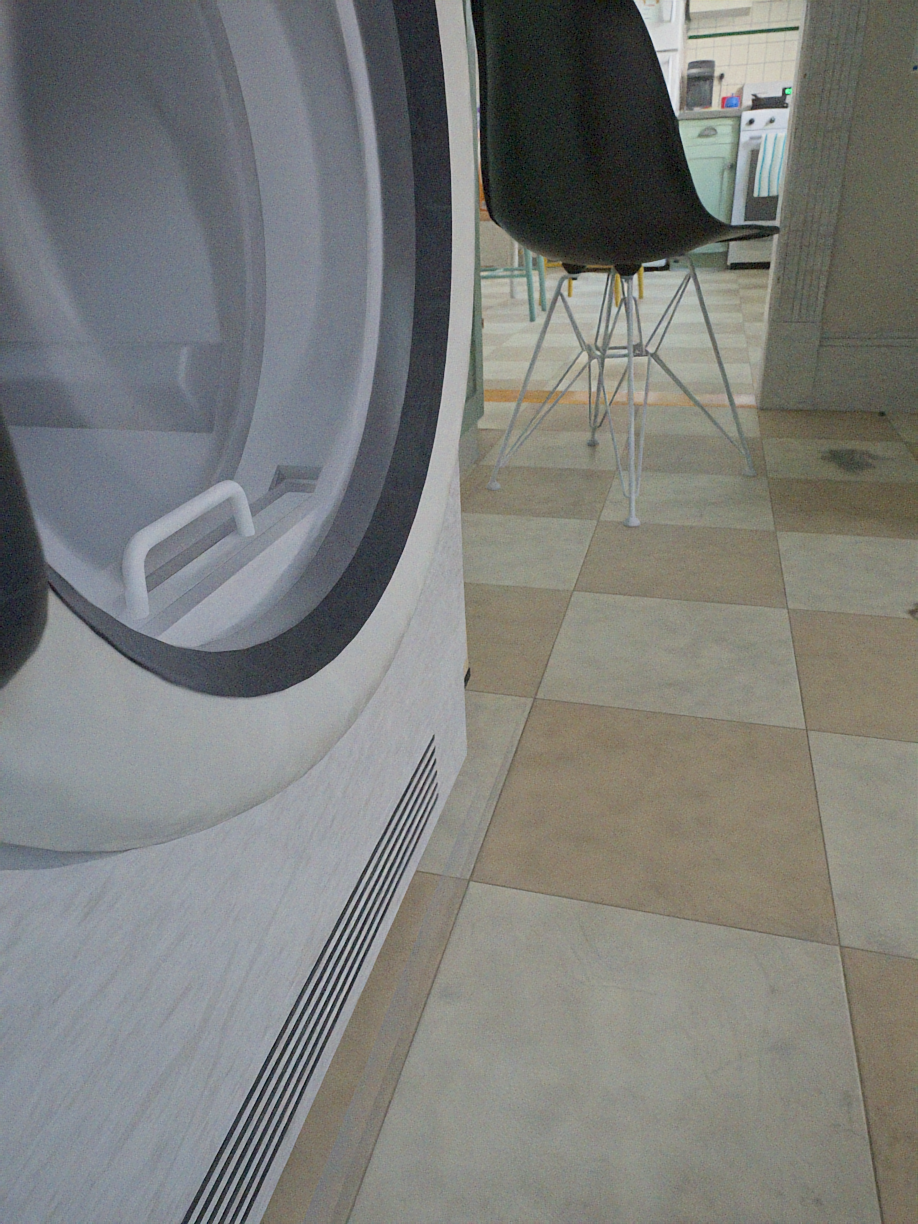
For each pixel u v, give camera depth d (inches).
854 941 25.83
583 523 58.57
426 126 18.35
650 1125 21.05
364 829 22.39
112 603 14.69
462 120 18.79
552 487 65.81
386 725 23.36
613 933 26.48
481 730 36.68
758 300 160.08
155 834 10.60
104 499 24.35
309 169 19.69
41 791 8.27
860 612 45.10
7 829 8.64
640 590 48.61
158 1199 14.17
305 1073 20.25
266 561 16.71
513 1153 20.57
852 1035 23.02
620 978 24.97
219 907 15.28
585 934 26.49
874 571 49.65
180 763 10.04
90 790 8.78
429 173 18.81
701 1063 22.47
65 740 8.18
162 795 9.93
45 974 11.02
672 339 124.74
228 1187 16.81
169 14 20.75
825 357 81.74
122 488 24.36
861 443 73.15
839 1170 19.92
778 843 29.75
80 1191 12.13
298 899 18.64
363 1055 23.07
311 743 13.68
